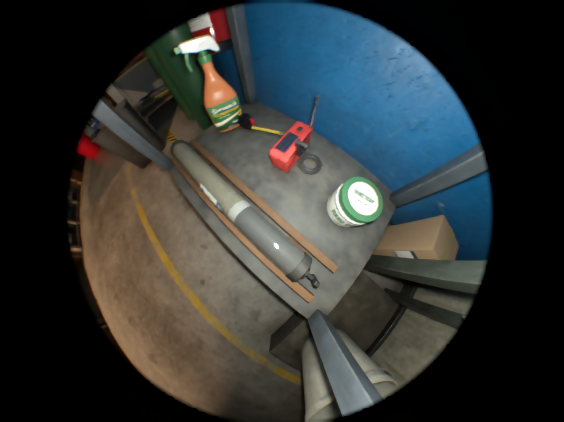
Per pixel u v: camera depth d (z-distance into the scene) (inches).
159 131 27.40
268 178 12.38
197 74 13.43
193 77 13.49
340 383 2.80
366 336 12.55
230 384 12.56
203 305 16.97
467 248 8.13
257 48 10.22
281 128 14.20
